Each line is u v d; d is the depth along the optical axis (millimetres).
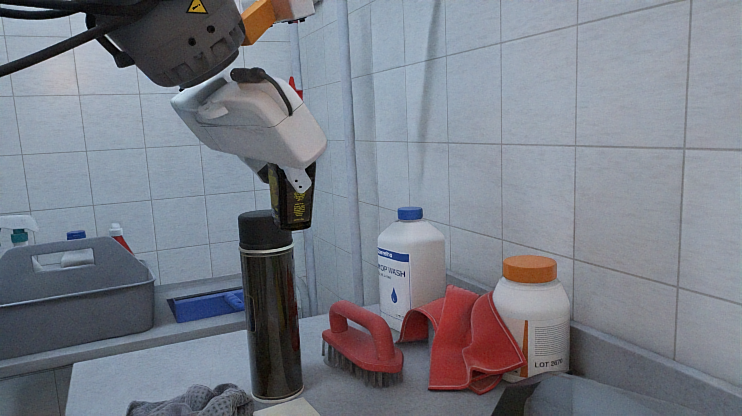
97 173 1511
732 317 543
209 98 524
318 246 1697
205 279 1580
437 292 870
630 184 635
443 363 704
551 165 747
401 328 801
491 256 893
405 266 837
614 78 639
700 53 544
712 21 530
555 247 757
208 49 444
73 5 398
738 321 538
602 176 670
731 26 514
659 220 606
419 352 792
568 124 711
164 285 1534
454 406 638
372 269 1338
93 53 1470
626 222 646
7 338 1101
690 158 565
